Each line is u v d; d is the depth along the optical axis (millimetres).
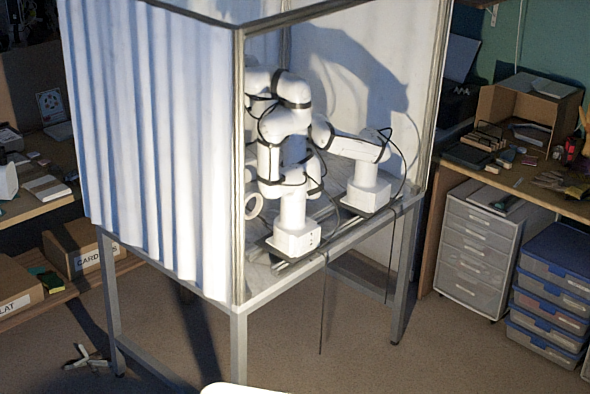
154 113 2102
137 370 3028
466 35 3535
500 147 3163
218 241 2112
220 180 2008
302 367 3076
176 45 1921
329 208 2647
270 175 2181
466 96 3342
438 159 3081
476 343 3242
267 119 2130
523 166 3049
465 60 3494
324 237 2483
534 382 3046
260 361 3098
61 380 2965
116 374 2980
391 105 2838
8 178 2563
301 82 2145
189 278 2304
